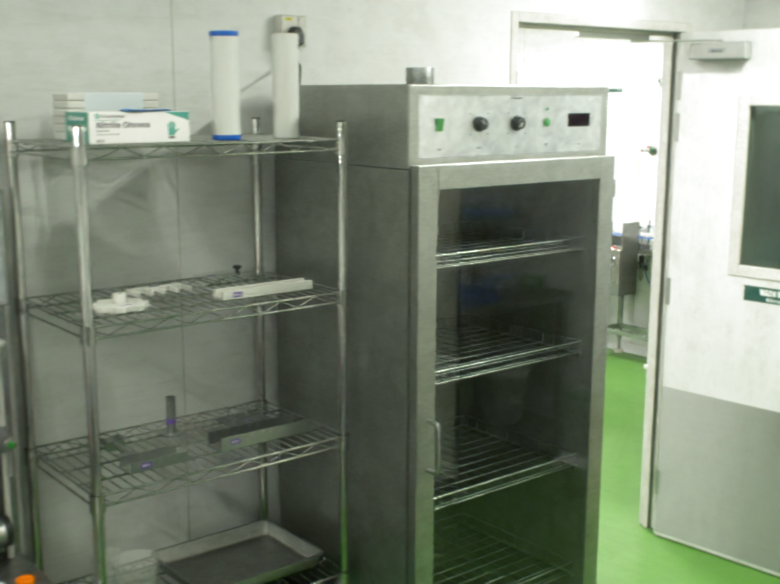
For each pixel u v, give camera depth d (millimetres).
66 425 2721
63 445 2724
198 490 3002
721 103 3956
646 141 7291
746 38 3853
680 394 4245
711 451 4176
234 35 2427
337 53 3076
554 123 2767
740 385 4050
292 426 2712
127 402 2820
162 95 2751
